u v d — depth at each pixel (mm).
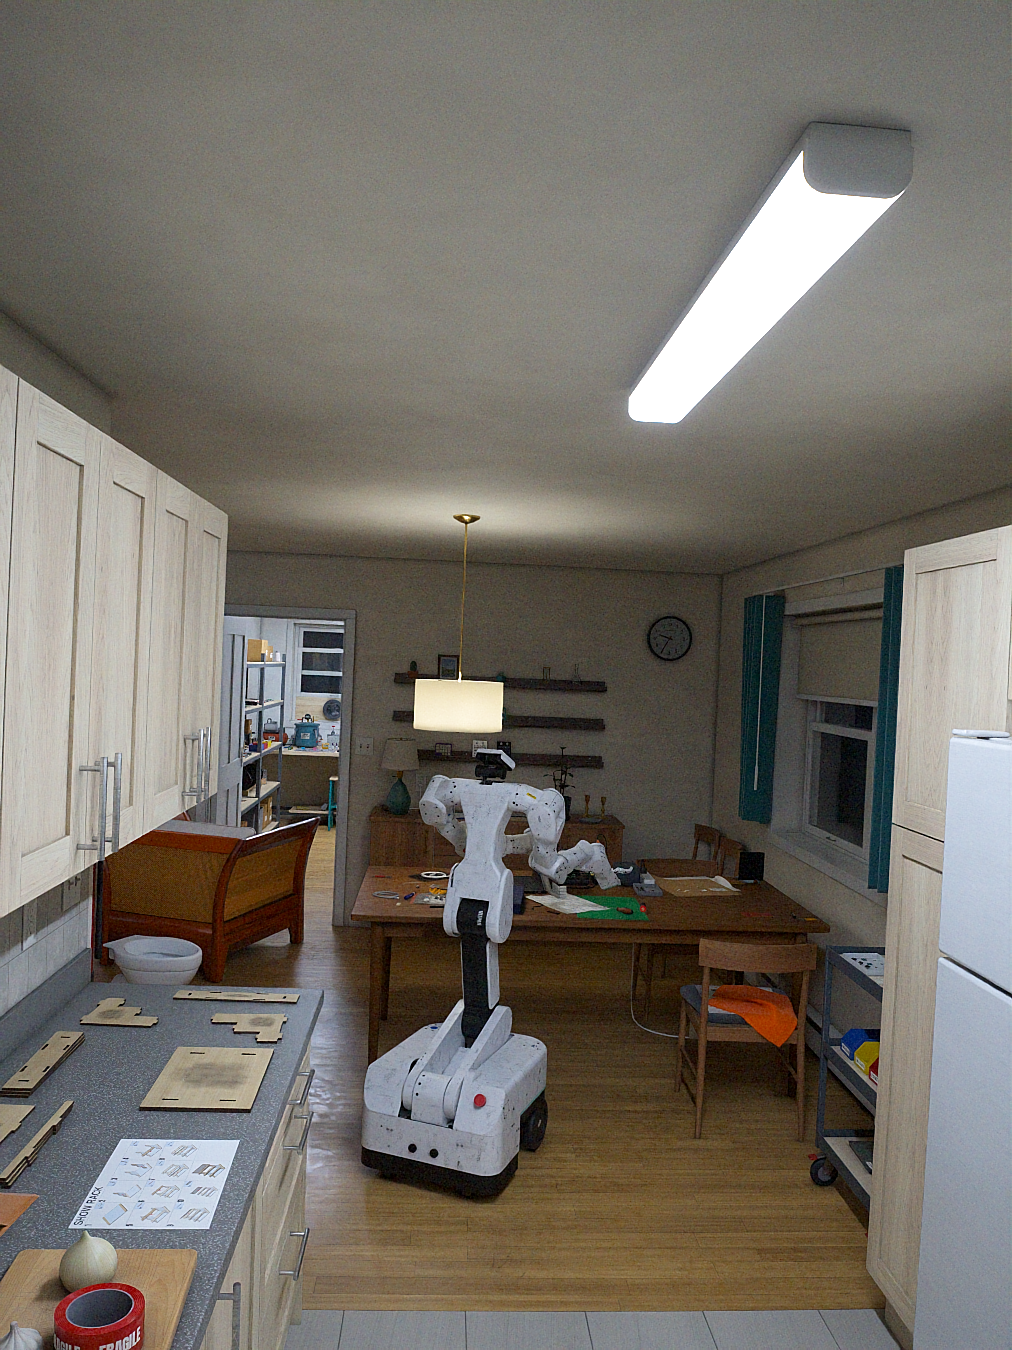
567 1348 2679
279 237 1624
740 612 6530
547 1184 3547
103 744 1805
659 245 1594
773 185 1347
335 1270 2983
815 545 5211
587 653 6944
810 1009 4937
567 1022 5190
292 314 1996
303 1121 2653
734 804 6479
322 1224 3227
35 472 1436
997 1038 1980
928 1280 2195
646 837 6986
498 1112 3389
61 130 1300
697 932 4336
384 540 5843
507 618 6907
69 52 1124
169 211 1539
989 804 2054
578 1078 4485
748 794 5692
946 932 2205
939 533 3887
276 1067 2197
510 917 3807
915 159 1284
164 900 5667
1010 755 1985
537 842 3803
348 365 2336
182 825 5794
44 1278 1377
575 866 4072
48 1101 1972
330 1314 2777
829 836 5314
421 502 4358
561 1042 4909
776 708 5633
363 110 1230
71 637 1628
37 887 1507
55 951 2466
